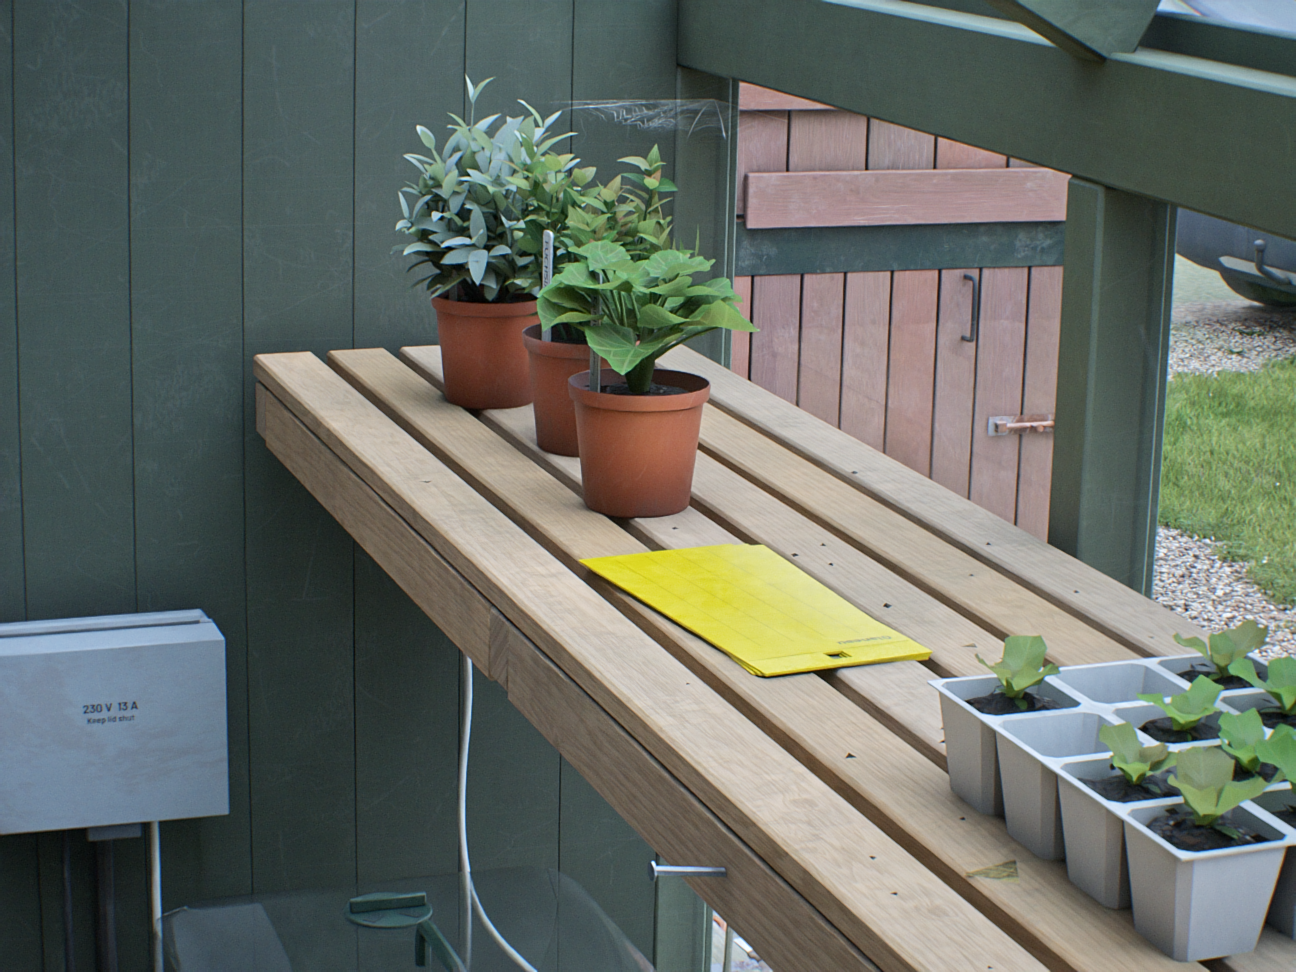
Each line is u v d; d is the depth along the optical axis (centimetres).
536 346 185.6
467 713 226.6
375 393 206.3
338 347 223.0
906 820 122.2
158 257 216.0
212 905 231.0
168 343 218.0
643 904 245.4
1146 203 163.5
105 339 216.1
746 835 123.3
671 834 132.7
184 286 217.3
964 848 119.0
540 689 151.2
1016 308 619.5
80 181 212.3
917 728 134.6
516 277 198.2
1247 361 1024.4
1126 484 167.8
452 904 211.2
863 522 172.4
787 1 204.5
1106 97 160.7
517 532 168.0
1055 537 170.6
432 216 194.6
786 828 120.9
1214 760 110.4
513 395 201.1
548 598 154.5
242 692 227.4
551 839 240.6
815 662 143.1
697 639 147.7
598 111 225.8
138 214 214.6
